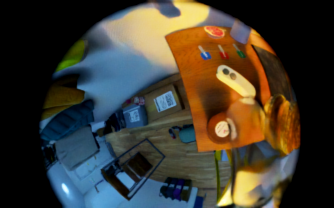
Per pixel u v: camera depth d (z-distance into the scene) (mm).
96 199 952
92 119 379
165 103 478
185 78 156
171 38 112
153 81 525
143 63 264
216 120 141
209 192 1310
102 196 1167
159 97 479
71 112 162
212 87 140
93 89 245
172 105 465
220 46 78
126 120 719
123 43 97
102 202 943
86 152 558
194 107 174
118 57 153
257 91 84
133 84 457
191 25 62
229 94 128
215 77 127
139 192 1531
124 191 918
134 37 90
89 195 963
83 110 240
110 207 882
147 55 212
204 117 172
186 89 166
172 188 1249
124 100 727
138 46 141
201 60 122
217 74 114
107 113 904
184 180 1406
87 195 913
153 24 55
